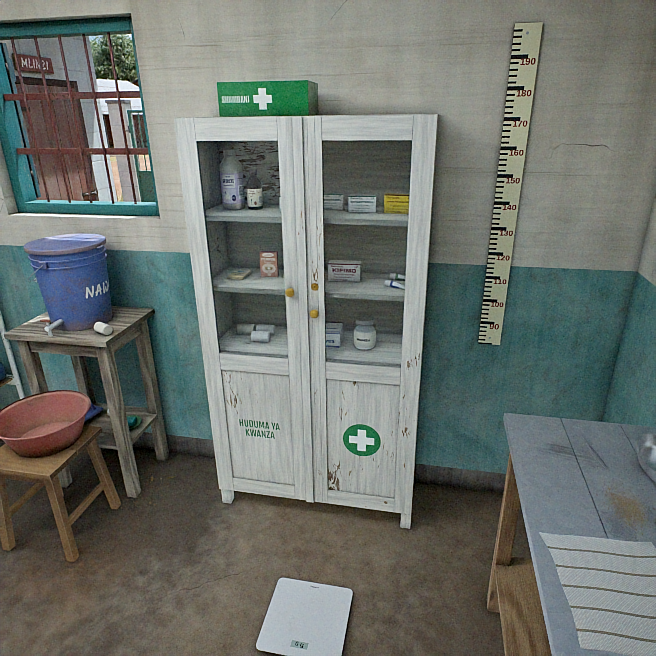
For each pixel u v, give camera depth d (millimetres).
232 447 2277
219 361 2102
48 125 3757
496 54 1774
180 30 1952
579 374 2165
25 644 1796
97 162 4330
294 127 1671
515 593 1688
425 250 1750
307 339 1969
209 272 1951
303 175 1727
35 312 2624
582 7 1674
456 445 2425
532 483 1331
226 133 1731
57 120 3839
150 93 2068
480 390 2287
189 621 1869
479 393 2294
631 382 1939
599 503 1261
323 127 1660
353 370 1991
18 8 2042
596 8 1668
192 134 1756
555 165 1872
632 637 938
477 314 2153
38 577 2057
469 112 1861
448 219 2025
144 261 2377
